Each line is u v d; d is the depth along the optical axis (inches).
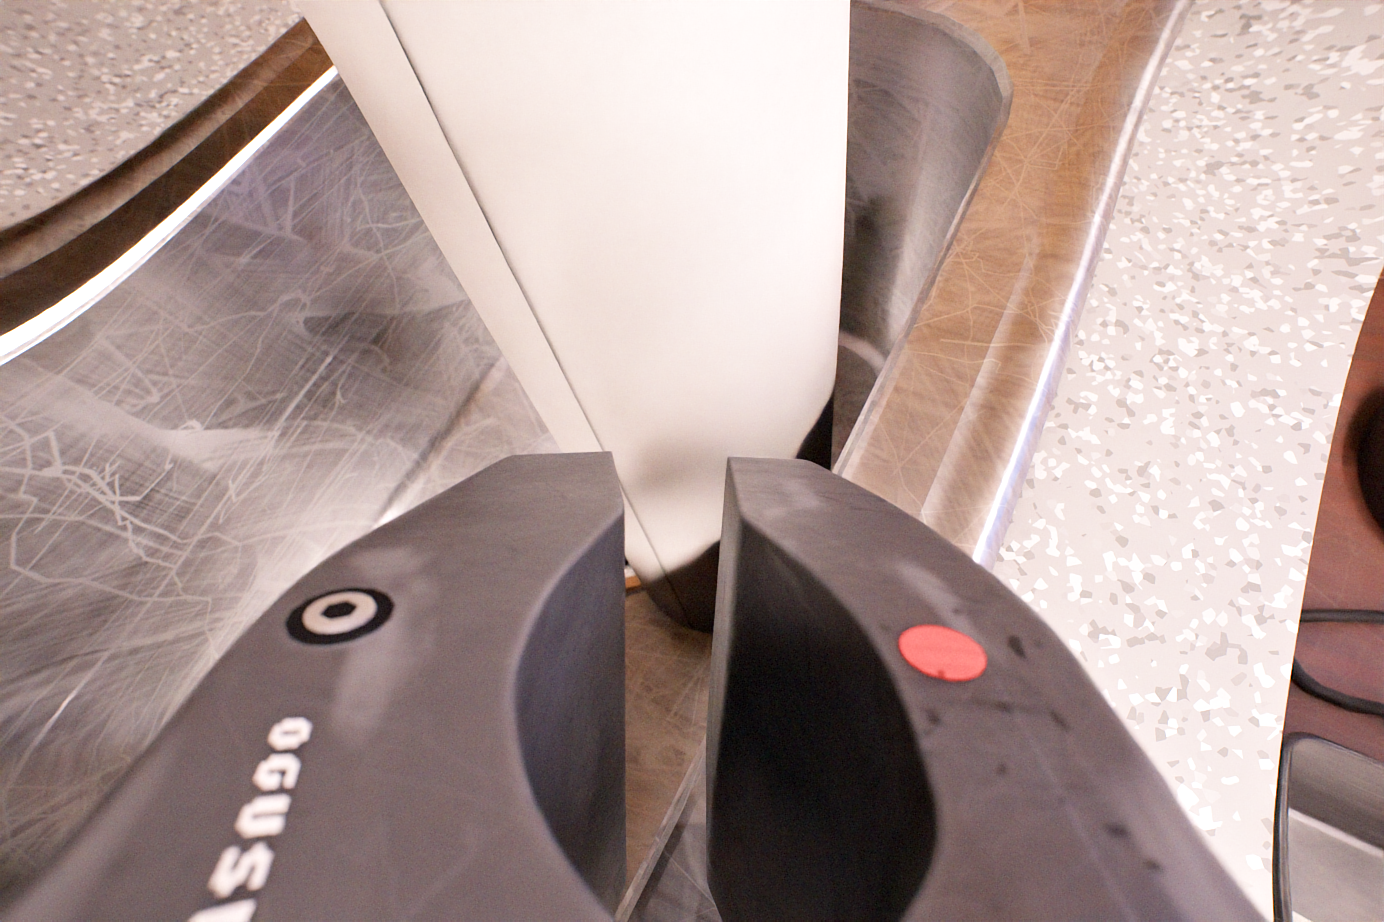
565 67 3.67
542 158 4.18
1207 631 5.65
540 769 2.57
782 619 3.01
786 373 6.71
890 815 2.13
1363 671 11.08
